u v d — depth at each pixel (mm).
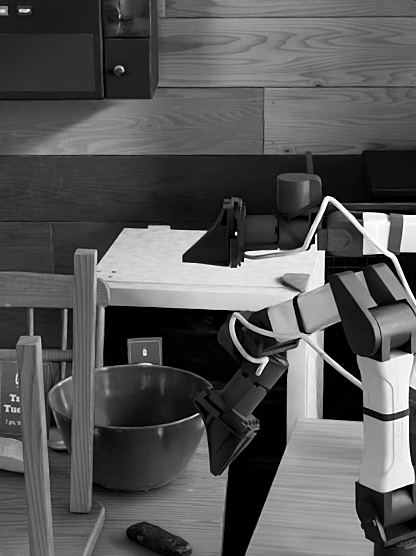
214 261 2612
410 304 2236
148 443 2614
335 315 2276
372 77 5067
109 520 2615
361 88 5079
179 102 5120
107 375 2850
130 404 2860
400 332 2211
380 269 2262
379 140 5128
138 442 2609
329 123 5118
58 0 4735
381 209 4227
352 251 2566
